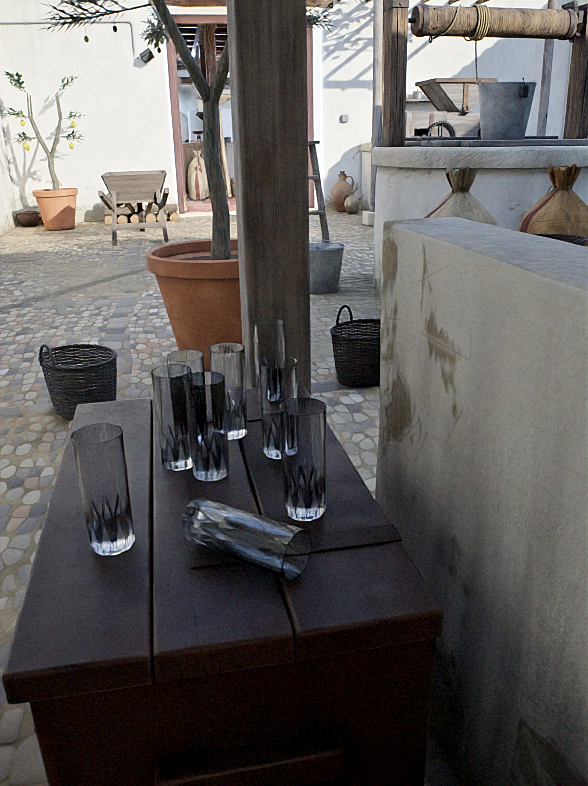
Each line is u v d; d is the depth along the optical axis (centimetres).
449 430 85.6
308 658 59.4
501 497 72.9
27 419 222.4
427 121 576.9
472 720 86.0
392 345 105.4
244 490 82.2
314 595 63.0
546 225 275.7
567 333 57.5
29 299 394.5
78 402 216.9
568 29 343.4
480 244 77.2
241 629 58.8
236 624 59.4
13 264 515.4
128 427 101.1
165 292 253.3
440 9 328.6
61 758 59.5
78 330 327.1
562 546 61.3
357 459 189.8
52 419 222.0
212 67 952.5
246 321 123.1
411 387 98.4
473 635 84.0
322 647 59.2
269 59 105.8
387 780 69.2
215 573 66.5
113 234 591.6
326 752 62.0
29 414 226.5
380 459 117.0
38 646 57.1
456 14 328.8
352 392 239.5
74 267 494.9
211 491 82.1
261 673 60.5
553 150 306.8
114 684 56.2
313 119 831.2
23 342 309.6
